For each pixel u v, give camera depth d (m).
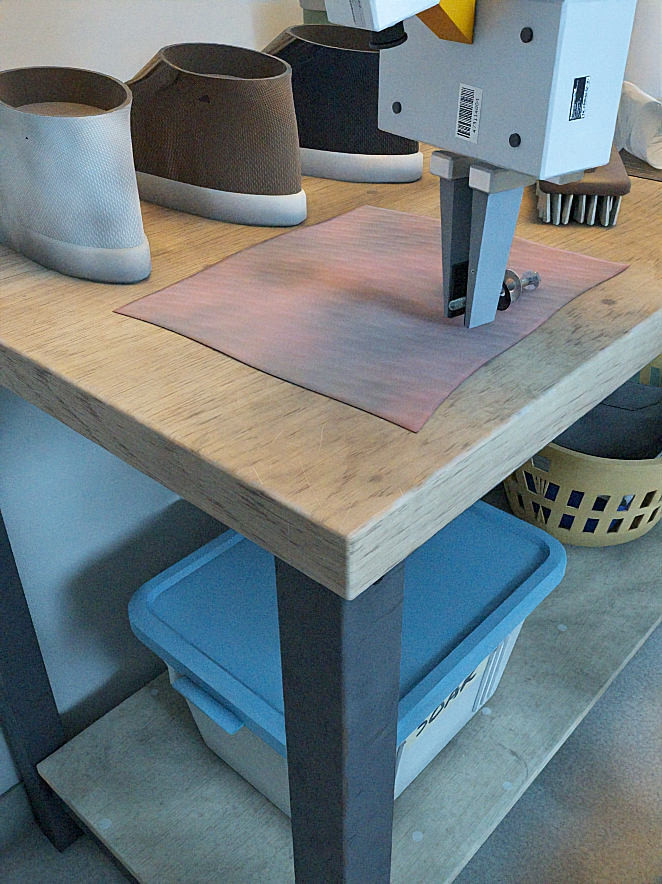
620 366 0.487
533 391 0.427
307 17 0.906
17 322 0.503
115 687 1.195
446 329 0.487
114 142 0.505
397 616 0.458
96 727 1.071
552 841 1.134
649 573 1.298
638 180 0.729
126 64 0.858
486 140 0.399
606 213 0.624
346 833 0.515
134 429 0.417
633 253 0.585
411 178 0.727
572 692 1.108
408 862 0.918
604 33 0.361
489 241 0.444
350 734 0.468
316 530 0.345
